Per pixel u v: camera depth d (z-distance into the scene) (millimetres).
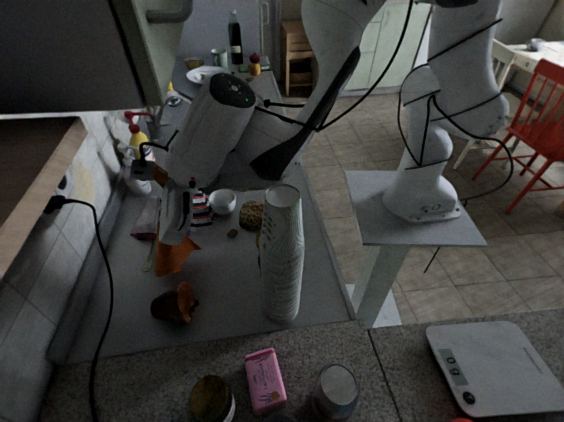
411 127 800
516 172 2484
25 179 209
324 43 464
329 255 778
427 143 795
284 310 616
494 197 2274
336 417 474
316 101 488
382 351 614
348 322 654
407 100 790
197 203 905
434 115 731
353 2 443
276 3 3253
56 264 619
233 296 697
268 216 450
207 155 473
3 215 186
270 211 441
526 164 2387
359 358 604
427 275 1791
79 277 685
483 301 1681
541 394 553
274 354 581
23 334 524
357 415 540
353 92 3486
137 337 634
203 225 848
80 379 583
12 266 512
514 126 2083
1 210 189
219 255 780
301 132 501
